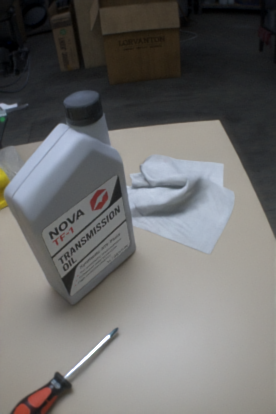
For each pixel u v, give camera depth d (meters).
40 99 2.689
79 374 0.387
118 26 2.299
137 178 0.609
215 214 0.552
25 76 3.153
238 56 3.058
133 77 2.682
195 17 4.317
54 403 0.359
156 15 2.265
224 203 0.560
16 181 0.332
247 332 0.405
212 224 0.538
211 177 0.614
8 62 0.687
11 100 2.771
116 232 0.449
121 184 0.407
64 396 0.366
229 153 0.663
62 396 0.366
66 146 0.329
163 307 0.447
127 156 0.682
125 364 0.394
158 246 0.520
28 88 2.905
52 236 0.357
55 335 0.428
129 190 0.601
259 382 0.353
